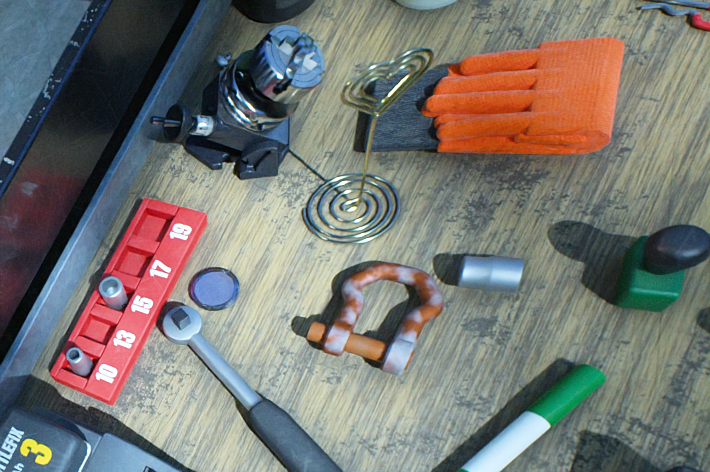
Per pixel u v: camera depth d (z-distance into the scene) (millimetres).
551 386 572
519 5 700
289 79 625
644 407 550
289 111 669
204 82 791
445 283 626
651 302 558
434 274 631
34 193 630
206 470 632
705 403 540
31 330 695
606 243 598
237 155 731
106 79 666
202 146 749
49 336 735
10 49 660
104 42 639
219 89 676
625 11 664
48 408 707
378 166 686
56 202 669
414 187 666
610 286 586
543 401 556
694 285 569
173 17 736
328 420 614
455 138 648
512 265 586
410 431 591
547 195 626
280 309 665
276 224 698
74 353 684
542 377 577
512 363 587
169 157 770
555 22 682
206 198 736
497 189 642
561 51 633
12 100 636
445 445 580
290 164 717
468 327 607
